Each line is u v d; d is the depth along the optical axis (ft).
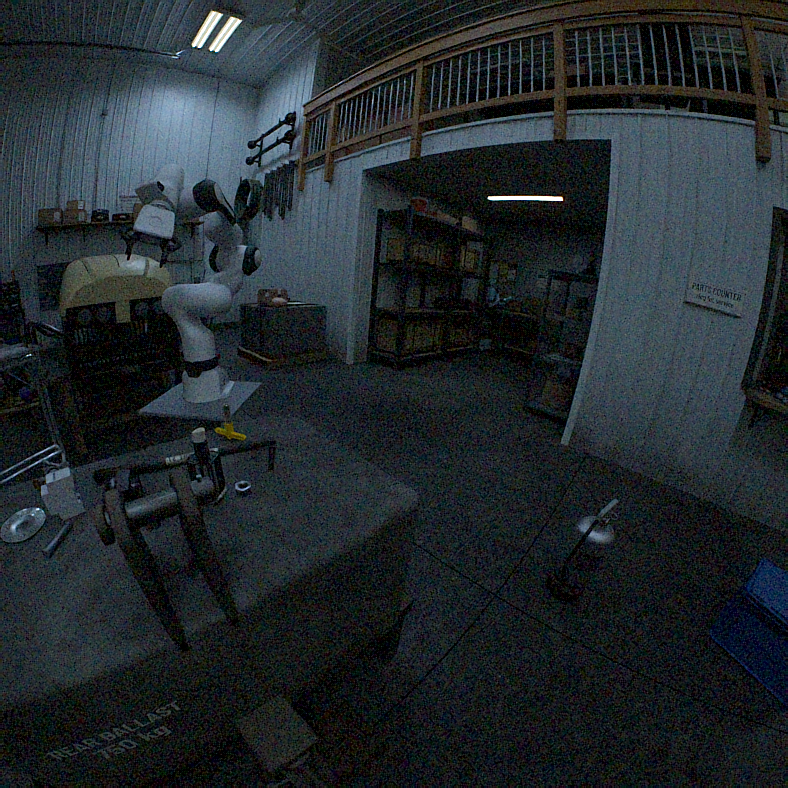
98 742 0.633
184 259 17.957
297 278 16.546
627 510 5.805
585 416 8.158
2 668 0.455
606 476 7.117
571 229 15.968
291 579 1.342
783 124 5.453
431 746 2.110
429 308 16.482
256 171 17.935
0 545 0.934
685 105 4.876
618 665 2.729
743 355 4.909
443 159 10.043
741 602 2.410
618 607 3.594
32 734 0.398
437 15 9.271
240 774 1.608
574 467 7.510
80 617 0.835
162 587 1.050
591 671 2.737
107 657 0.737
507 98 6.883
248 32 10.038
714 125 3.774
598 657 2.902
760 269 4.177
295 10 7.552
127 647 0.809
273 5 8.264
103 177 12.221
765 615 2.013
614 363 7.334
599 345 7.527
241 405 3.272
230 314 21.761
